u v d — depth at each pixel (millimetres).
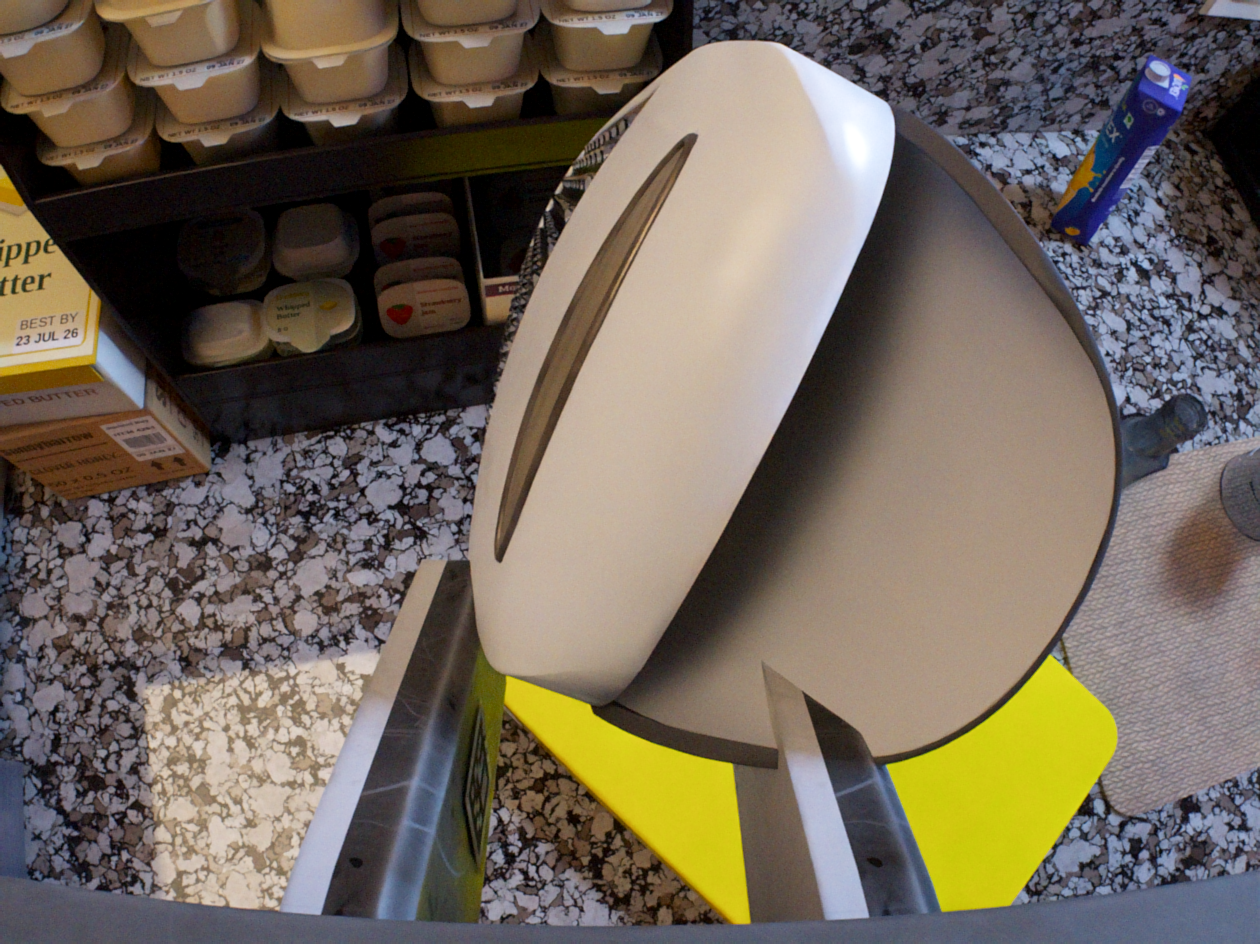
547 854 496
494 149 354
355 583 539
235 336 482
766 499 103
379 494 560
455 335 493
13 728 485
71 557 525
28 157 310
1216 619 581
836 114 67
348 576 540
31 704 491
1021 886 471
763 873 81
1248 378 660
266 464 560
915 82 639
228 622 523
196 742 496
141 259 436
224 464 557
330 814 64
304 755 501
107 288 386
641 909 490
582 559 74
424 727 75
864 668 78
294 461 562
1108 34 611
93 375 407
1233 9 586
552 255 106
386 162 347
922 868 61
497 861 492
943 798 485
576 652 77
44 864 460
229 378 482
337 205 555
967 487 75
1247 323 680
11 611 509
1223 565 596
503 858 493
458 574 101
